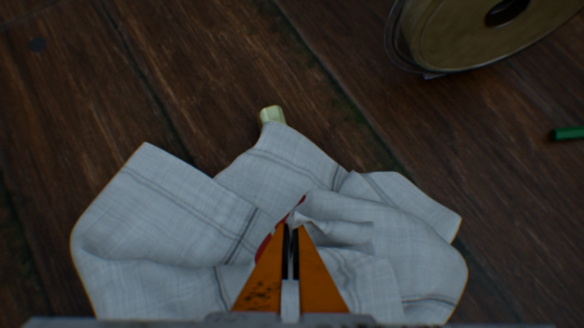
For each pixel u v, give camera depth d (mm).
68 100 281
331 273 171
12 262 241
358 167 257
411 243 202
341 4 305
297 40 294
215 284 209
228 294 201
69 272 238
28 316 230
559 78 277
